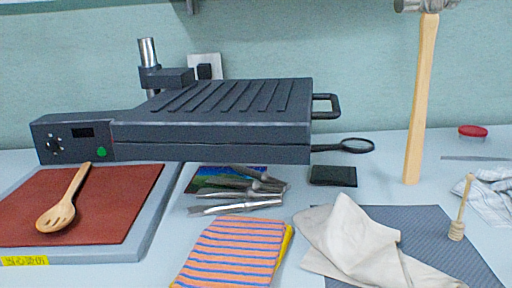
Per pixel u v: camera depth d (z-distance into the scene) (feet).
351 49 3.036
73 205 2.156
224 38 3.023
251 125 1.631
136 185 2.351
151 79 2.422
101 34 3.032
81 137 2.709
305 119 1.616
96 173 2.569
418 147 2.202
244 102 1.919
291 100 1.946
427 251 1.690
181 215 2.130
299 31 2.990
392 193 2.220
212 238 1.778
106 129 2.686
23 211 2.121
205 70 2.932
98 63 3.124
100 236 1.838
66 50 3.087
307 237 1.763
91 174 2.559
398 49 3.028
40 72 3.163
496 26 2.940
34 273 1.721
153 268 1.710
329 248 1.613
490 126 3.193
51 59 3.118
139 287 1.598
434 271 1.464
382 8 2.910
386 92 3.167
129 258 1.743
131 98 3.235
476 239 1.753
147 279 1.643
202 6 2.933
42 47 3.081
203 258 1.645
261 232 1.805
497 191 2.082
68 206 2.061
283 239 1.765
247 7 2.929
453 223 1.745
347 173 2.458
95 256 1.743
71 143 2.735
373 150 2.855
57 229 1.840
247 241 1.744
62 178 2.526
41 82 3.196
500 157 2.592
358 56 3.057
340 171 2.477
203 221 2.055
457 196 2.136
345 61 3.074
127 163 2.753
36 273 1.721
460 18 2.922
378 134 3.178
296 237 1.864
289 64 3.092
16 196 2.308
